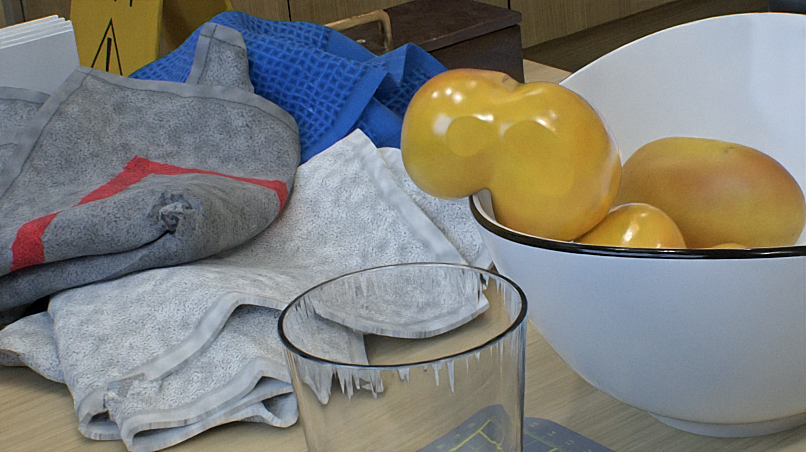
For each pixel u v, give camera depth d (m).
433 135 0.890
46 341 1.043
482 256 1.090
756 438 0.912
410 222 1.102
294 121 1.196
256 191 1.125
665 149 0.978
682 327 0.806
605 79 1.058
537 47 3.725
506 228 0.851
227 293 0.998
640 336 0.819
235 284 1.019
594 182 0.895
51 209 1.111
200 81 1.204
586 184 0.893
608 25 3.816
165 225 1.047
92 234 1.049
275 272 1.063
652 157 0.978
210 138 1.180
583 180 0.891
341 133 1.194
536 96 0.893
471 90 0.893
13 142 1.164
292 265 1.115
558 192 0.890
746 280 0.784
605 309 0.818
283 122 1.188
